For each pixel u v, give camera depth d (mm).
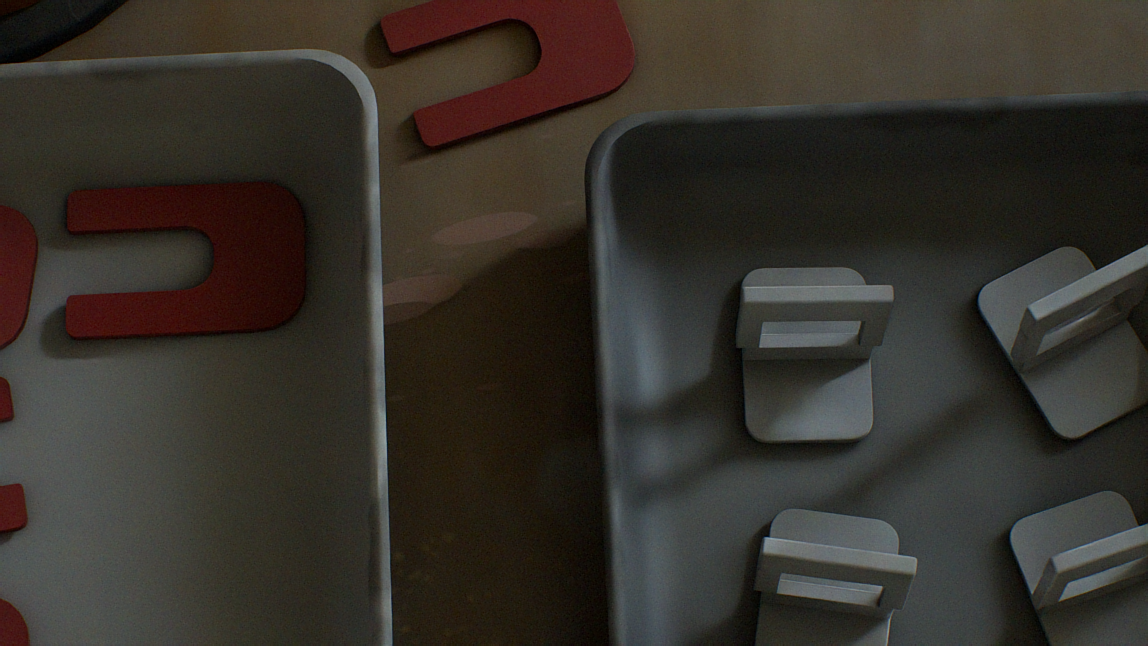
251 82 545
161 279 547
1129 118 540
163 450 535
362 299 528
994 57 564
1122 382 535
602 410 517
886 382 538
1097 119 540
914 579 526
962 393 538
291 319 544
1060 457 533
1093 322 533
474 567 530
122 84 544
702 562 527
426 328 546
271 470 534
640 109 561
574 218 553
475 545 532
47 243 549
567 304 547
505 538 532
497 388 542
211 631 523
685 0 569
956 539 528
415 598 528
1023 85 562
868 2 568
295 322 543
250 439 536
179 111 551
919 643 522
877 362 540
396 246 552
